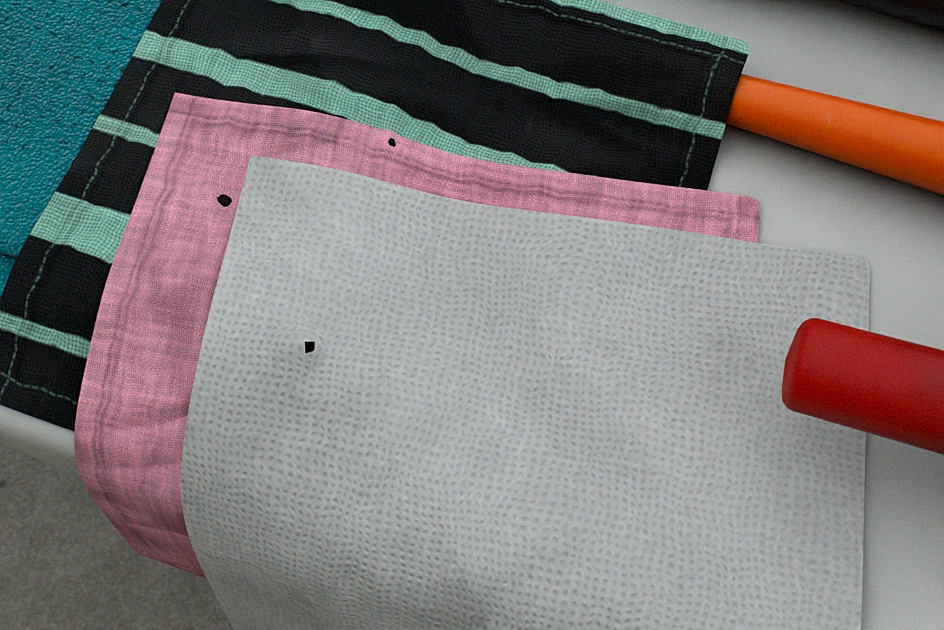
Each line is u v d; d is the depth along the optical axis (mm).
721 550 364
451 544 370
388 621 384
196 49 440
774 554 362
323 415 380
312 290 392
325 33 438
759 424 381
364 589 380
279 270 395
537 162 427
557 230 413
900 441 349
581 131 430
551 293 403
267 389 381
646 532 367
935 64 434
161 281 397
